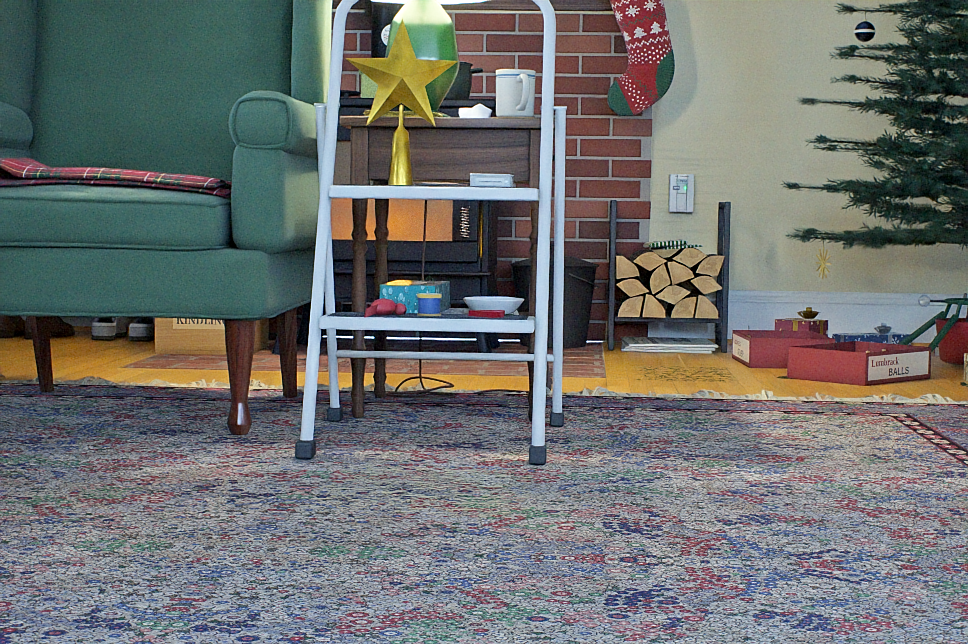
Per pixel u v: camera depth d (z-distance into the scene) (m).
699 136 5.496
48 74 3.699
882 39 5.441
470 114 3.507
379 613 1.786
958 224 4.791
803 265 5.503
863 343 4.621
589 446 3.068
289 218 3.158
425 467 2.788
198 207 3.075
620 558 2.088
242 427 3.135
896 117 4.773
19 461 2.786
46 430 3.169
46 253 3.096
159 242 3.082
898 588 1.944
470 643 1.667
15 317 5.391
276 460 2.844
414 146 3.382
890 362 4.335
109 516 2.313
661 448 3.055
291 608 1.803
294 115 3.091
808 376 4.378
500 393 3.921
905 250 5.480
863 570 2.039
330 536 2.197
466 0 3.763
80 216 3.079
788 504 2.487
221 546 2.120
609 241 5.434
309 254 3.580
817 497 2.551
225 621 1.742
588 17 5.464
